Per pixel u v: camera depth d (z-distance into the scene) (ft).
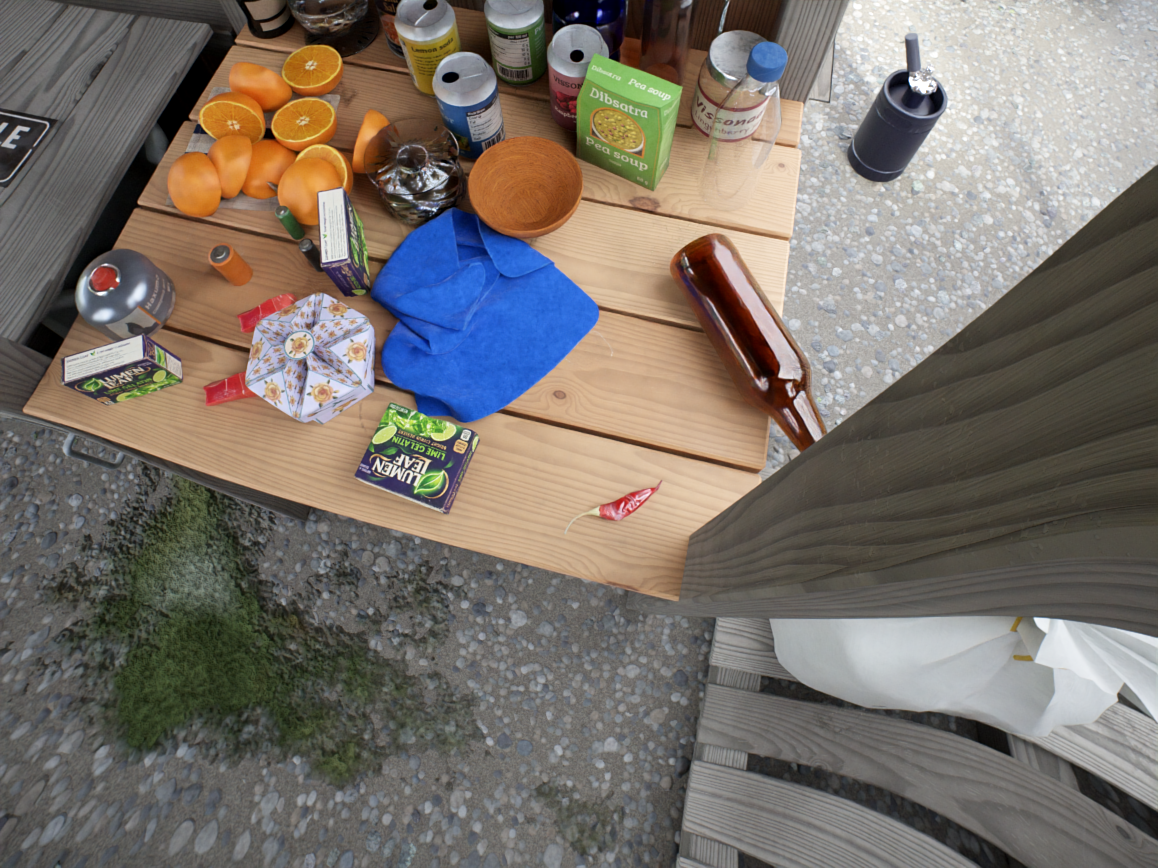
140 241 2.424
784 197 2.528
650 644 4.276
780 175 2.573
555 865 3.715
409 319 2.212
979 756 3.655
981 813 3.565
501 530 1.991
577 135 2.487
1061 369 0.393
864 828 3.507
